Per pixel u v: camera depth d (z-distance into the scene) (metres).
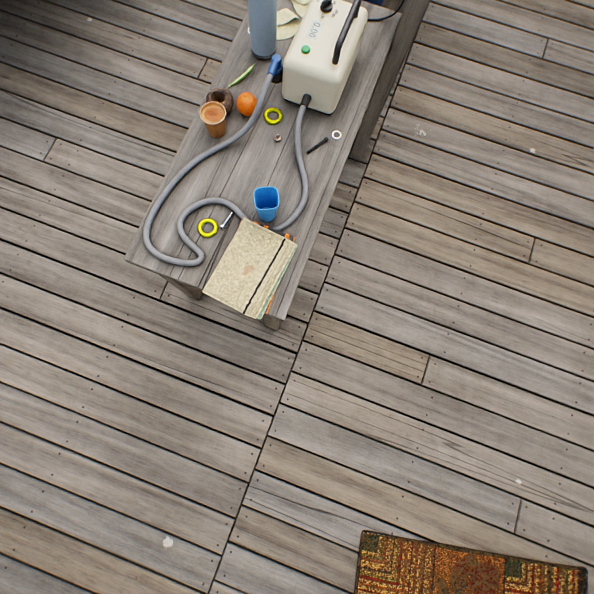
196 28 1.821
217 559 1.339
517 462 1.430
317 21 0.907
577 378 1.502
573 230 1.636
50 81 1.738
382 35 1.084
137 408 1.442
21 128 1.683
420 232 1.619
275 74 0.945
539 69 1.808
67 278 1.544
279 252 0.914
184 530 1.356
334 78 0.882
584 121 1.752
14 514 1.360
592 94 1.784
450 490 1.404
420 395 1.474
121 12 1.828
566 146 1.723
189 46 1.796
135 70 1.760
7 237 1.574
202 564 1.335
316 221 0.958
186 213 0.938
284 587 1.325
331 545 1.357
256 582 1.327
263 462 1.411
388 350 1.509
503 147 1.716
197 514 1.368
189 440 1.421
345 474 1.409
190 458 1.411
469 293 1.567
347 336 1.517
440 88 1.775
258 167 0.986
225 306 1.533
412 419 1.455
